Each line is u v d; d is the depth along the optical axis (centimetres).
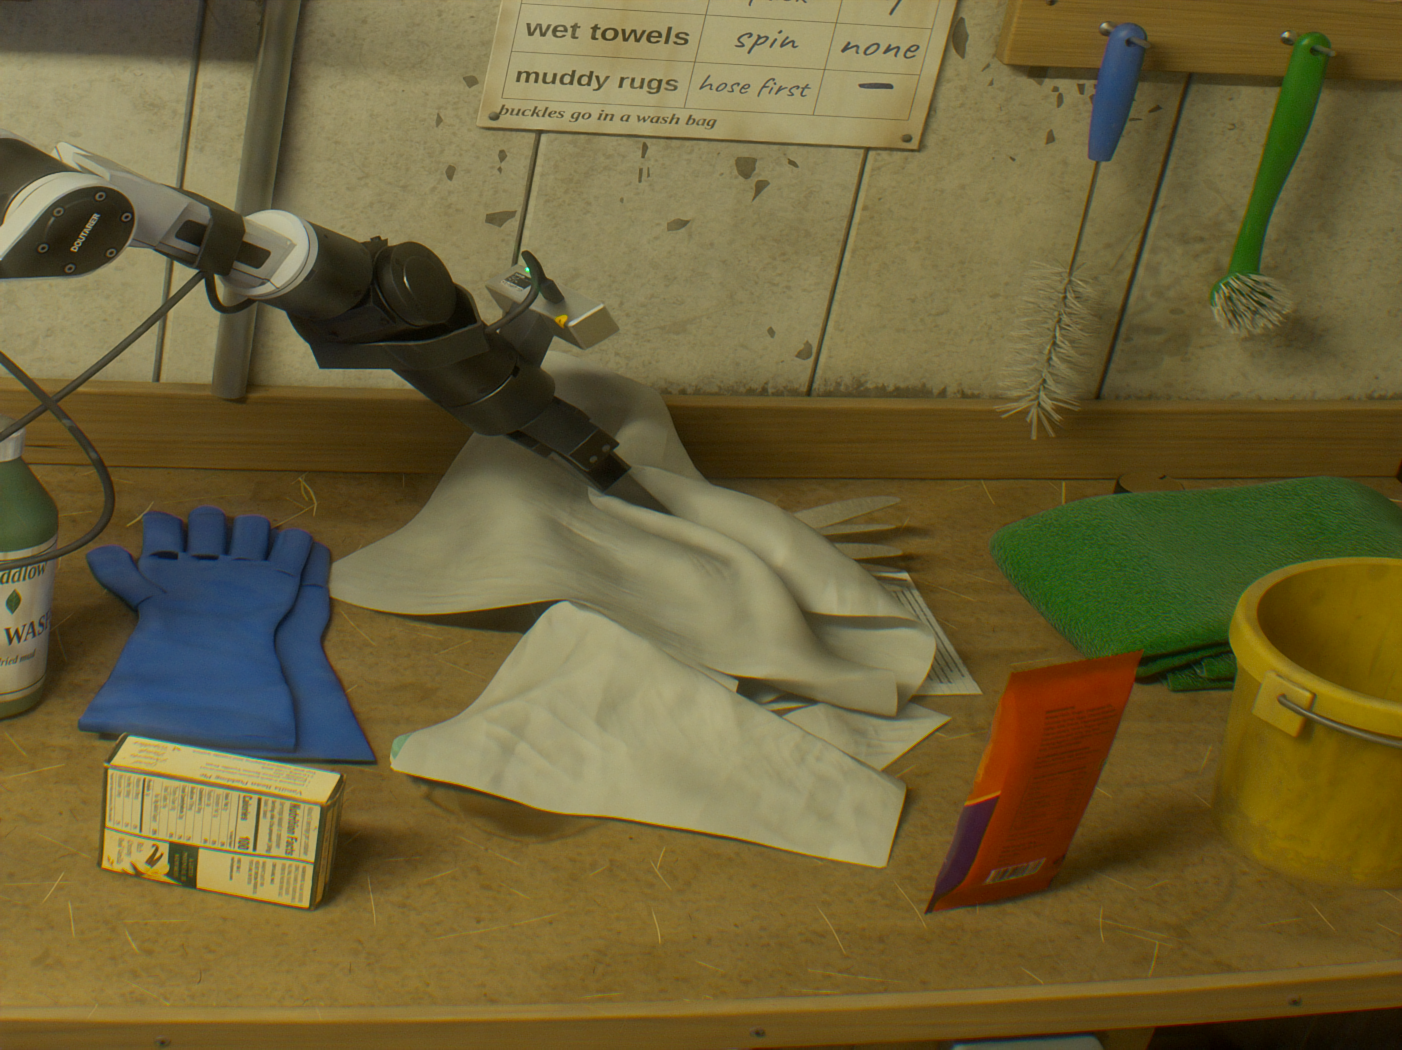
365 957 145.3
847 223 200.7
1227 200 204.9
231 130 190.7
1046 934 152.7
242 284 163.0
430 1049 141.3
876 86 195.8
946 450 207.1
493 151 194.2
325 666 173.0
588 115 193.3
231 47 188.3
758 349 203.6
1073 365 199.4
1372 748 153.7
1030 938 152.2
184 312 195.5
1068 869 159.4
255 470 199.1
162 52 187.7
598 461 172.1
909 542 198.2
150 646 171.0
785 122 195.8
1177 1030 240.5
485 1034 141.4
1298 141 196.3
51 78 187.2
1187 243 205.8
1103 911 155.3
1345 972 150.4
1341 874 158.5
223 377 194.7
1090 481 210.1
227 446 197.7
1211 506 196.9
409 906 150.4
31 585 160.8
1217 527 194.2
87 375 154.4
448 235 196.3
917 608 188.7
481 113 192.1
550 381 176.3
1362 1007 151.4
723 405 202.6
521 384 174.0
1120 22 195.2
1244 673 160.4
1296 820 158.3
